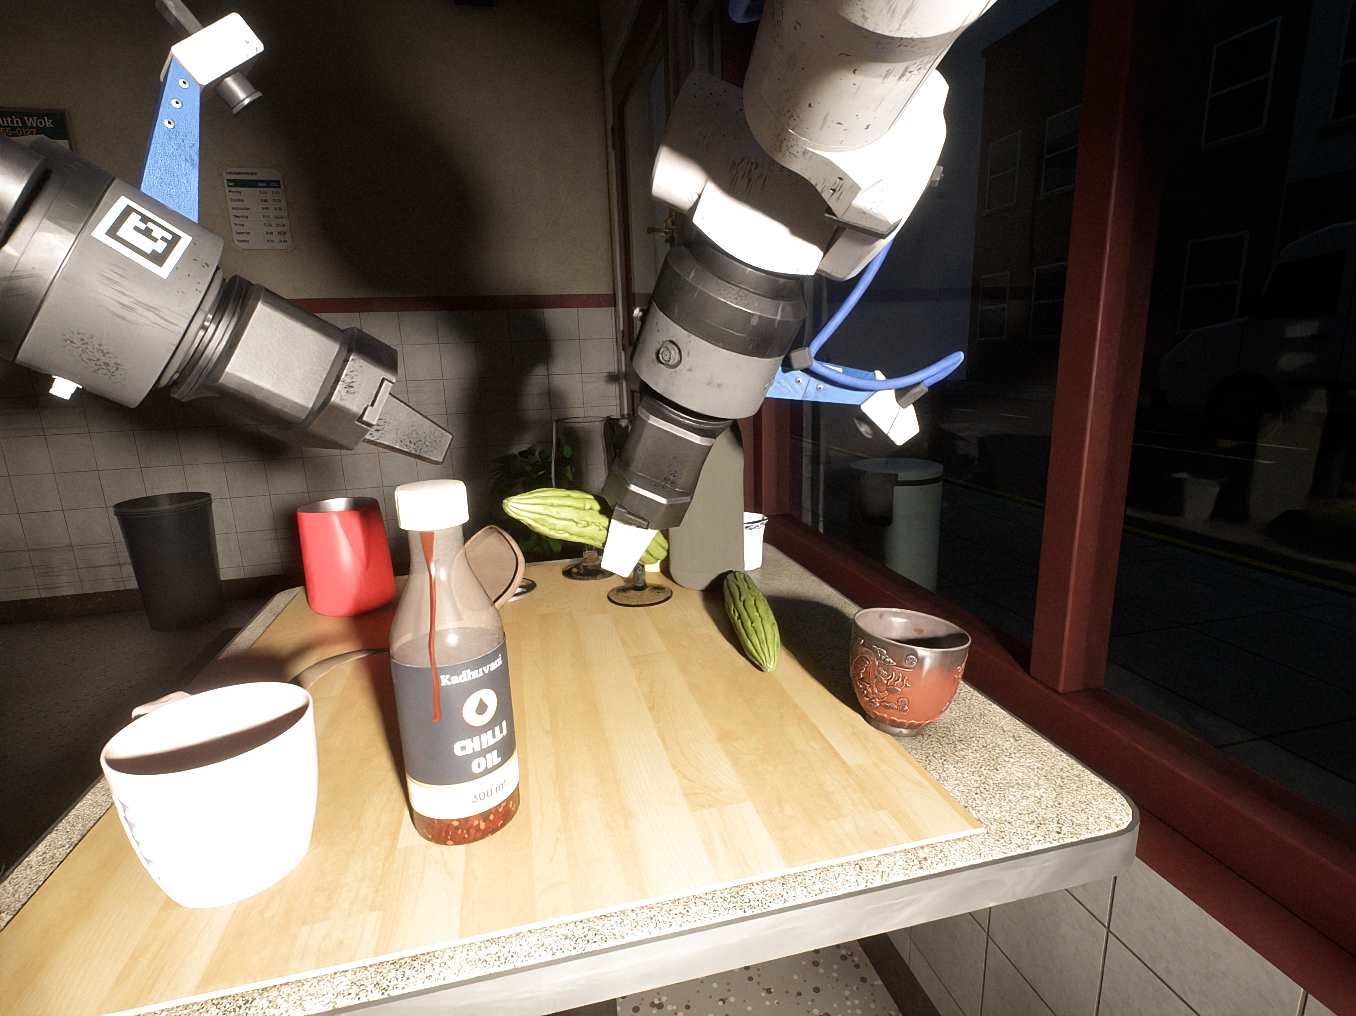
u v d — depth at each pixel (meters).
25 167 0.228
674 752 0.441
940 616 0.991
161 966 0.296
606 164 2.963
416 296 2.902
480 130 2.824
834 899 0.325
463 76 2.768
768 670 0.531
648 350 0.396
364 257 2.825
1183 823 0.621
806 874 0.340
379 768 0.435
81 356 0.271
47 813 1.594
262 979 0.288
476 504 1.606
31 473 2.718
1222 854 0.588
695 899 0.327
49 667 2.384
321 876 0.345
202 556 2.691
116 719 2.012
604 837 0.366
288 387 0.309
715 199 0.344
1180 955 0.568
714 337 0.371
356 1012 0.278
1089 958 0.666
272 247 2.739
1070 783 0.402
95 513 2.799
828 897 0.327
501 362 3.039
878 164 0.274
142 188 0.292
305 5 2.597
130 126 2.553
